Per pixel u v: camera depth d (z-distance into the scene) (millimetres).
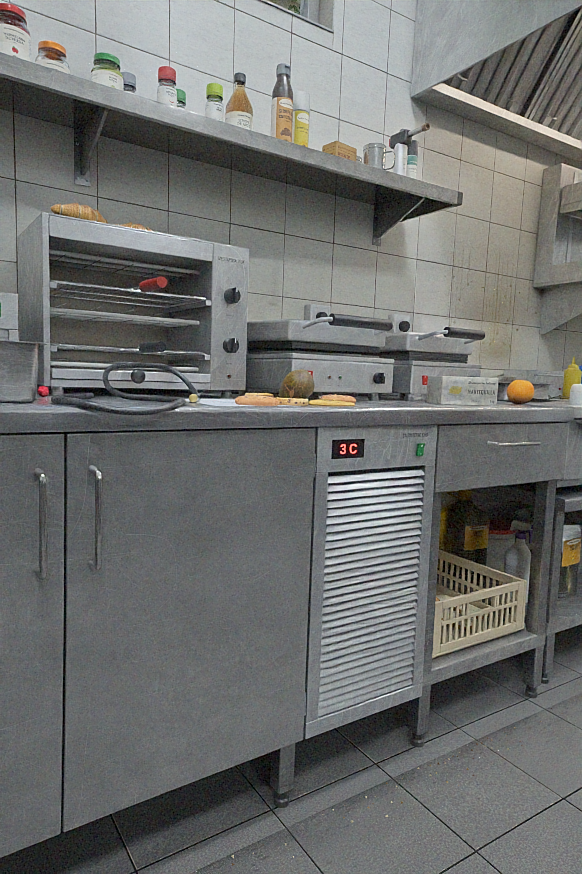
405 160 1912
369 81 2046
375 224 2118
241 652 1179
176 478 1063
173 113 1403
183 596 1095
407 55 2124
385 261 2170
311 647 1276
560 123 2498
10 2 1450
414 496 1407
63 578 973
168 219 1711
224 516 1125
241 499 1141
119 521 1014
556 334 2781
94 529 992
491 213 2450
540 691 1839
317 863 1166
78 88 1287
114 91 1327
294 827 1253
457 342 1827
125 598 1034
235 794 1341
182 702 1118
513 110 2327
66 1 1514
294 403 1201
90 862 1153
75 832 1223
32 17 1477
